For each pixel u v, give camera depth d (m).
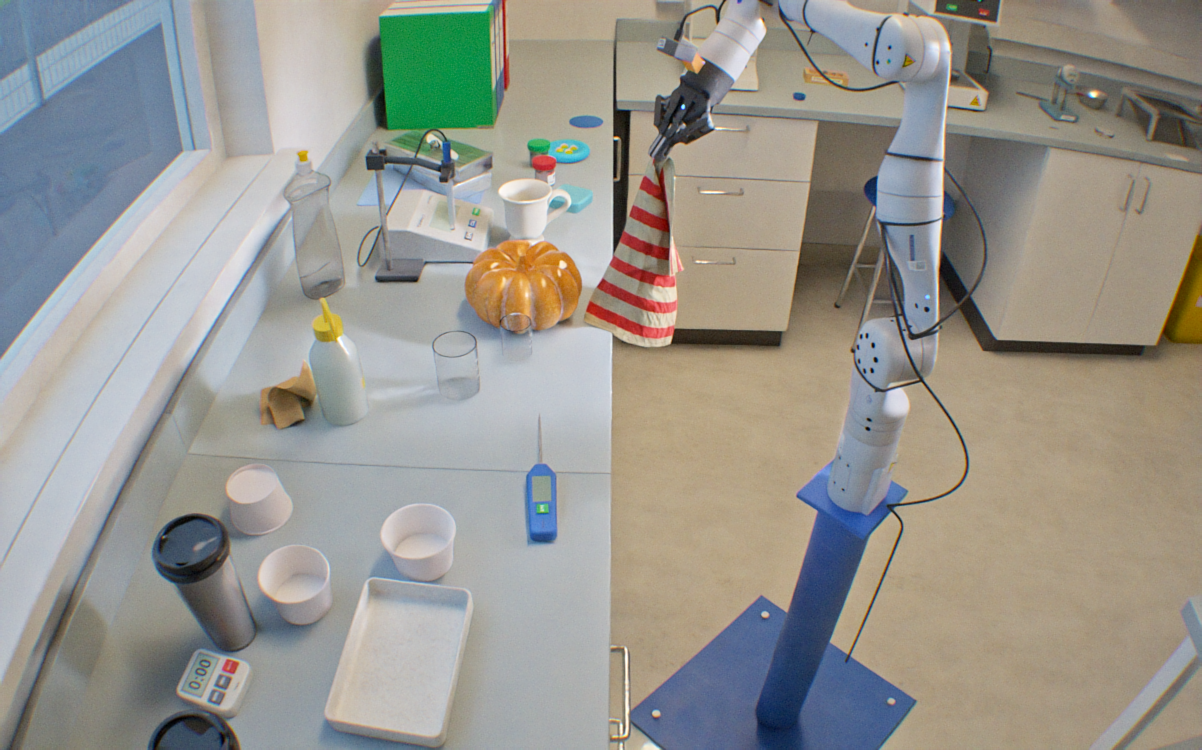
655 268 1.344
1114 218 2.467
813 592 1.411
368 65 2.049
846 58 2.766
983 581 2.054
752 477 2.383
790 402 2.653
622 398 2.654
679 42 1.166
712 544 2.181
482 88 2.029
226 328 1.261
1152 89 2.757
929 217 1.029
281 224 1.515
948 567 2.100
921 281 1.078
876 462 1.207
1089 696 1.723
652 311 1.377
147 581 0.928
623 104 2.289
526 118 2.156
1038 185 2.430
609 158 1.949
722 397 2.668
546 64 2.551
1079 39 2.636
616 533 2.208
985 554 2.131
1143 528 2.172
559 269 1.356
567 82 2.403
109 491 0.920
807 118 2.303
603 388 1.270
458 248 1.529
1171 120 2.497
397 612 0.925
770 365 2.806
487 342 1.356
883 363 1.096
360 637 0.891
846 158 3.030
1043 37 2.649
